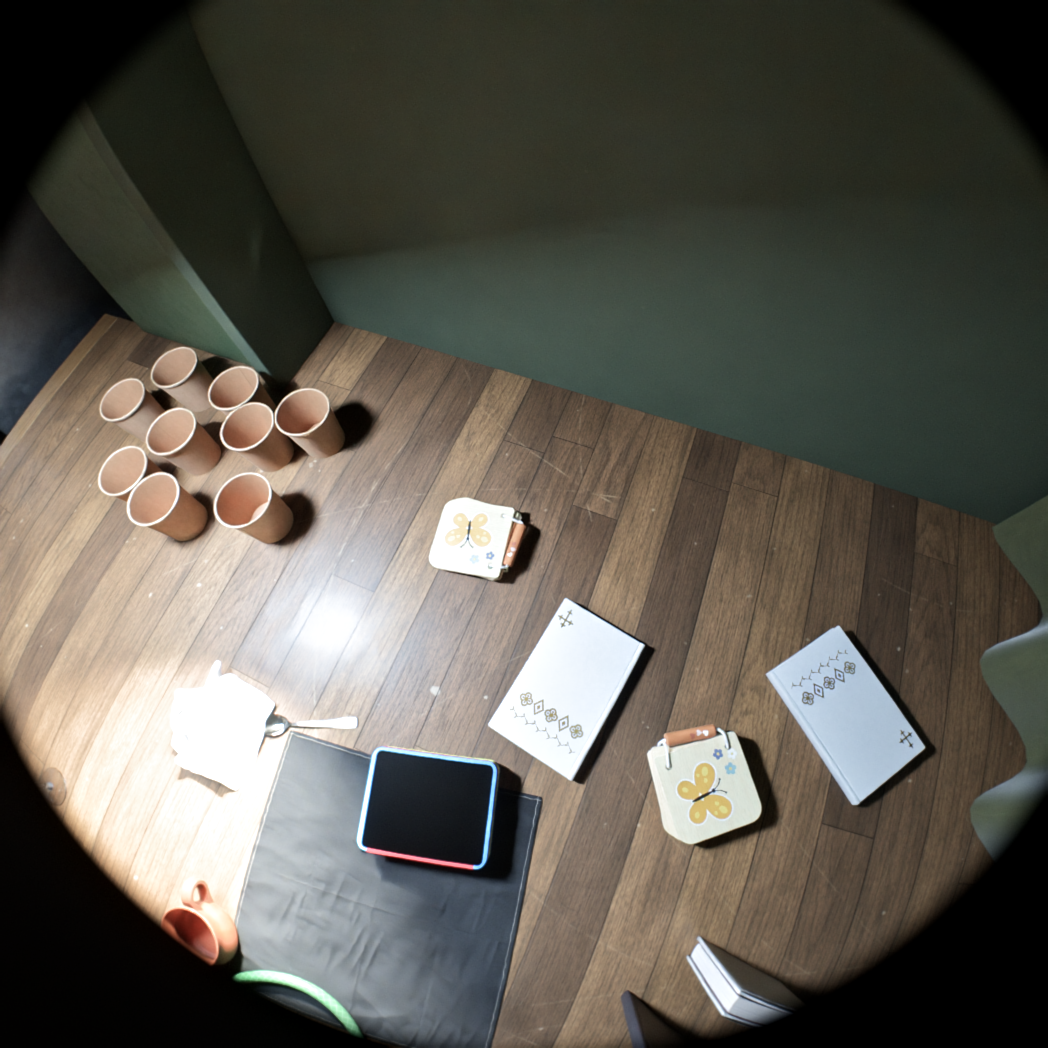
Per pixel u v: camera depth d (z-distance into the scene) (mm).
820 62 411
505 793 695
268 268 883
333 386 1030
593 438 957
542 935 612
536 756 701
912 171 457
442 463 941
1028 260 471
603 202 631
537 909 627
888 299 589
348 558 862
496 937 611
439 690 763
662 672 766
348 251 889
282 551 871
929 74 376
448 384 1023
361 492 919
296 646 797
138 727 736
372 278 932
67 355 1174
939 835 636
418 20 503
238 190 764
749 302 678
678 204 595
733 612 803
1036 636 623
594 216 654
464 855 626
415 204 742
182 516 832
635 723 735
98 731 731
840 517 870
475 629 803
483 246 768
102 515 911
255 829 674
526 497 905
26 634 802
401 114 616
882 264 555
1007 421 659
